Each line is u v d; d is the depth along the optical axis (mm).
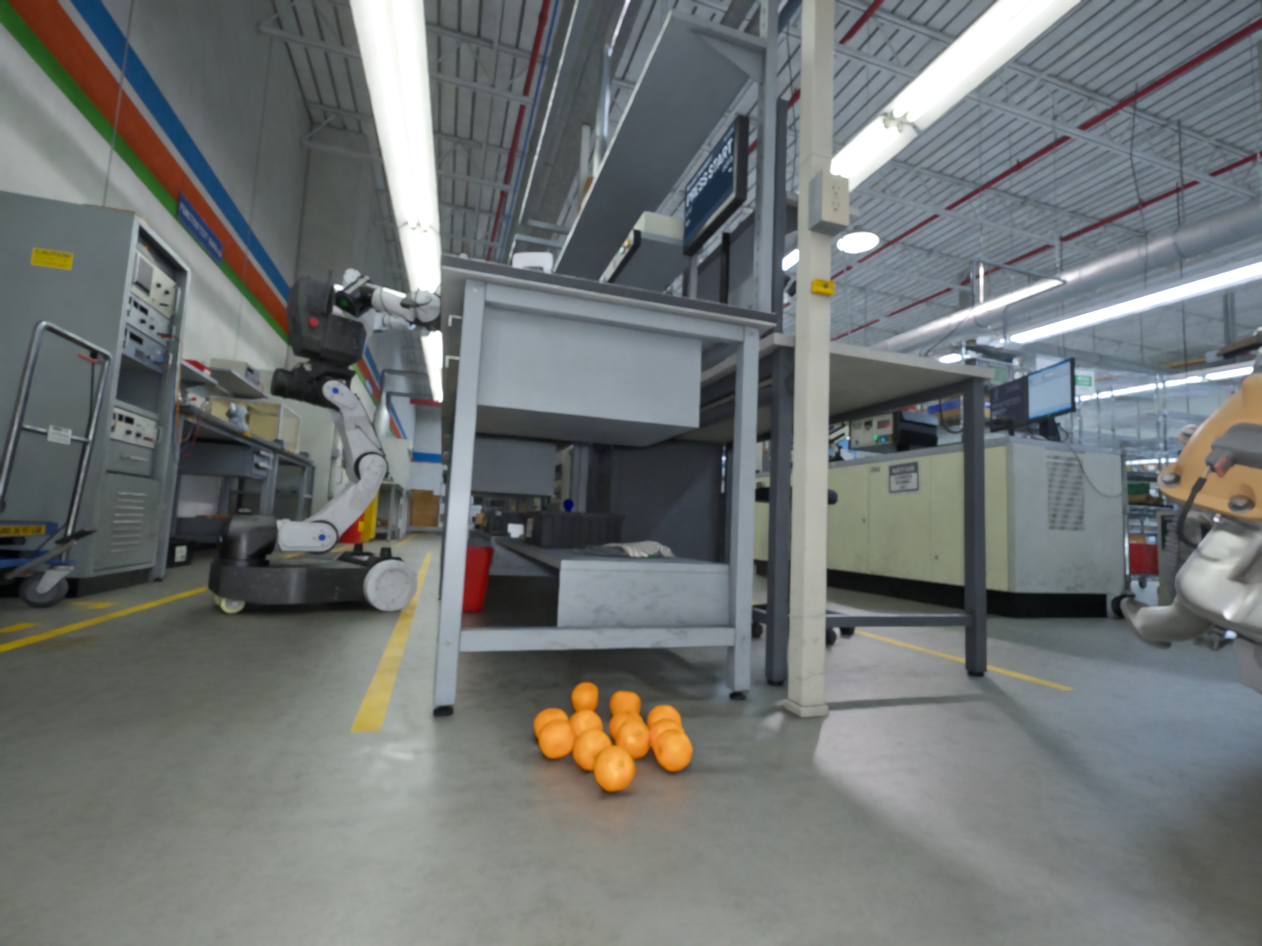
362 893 591
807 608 1257
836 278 11902
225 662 1457
